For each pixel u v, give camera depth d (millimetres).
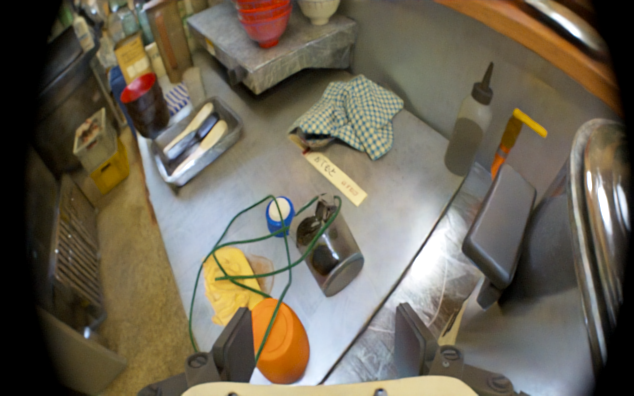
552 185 125
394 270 358
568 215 86
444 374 75
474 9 342
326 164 472
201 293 341
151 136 523
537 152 368
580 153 105
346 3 581
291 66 498
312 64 575
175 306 1115
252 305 302
